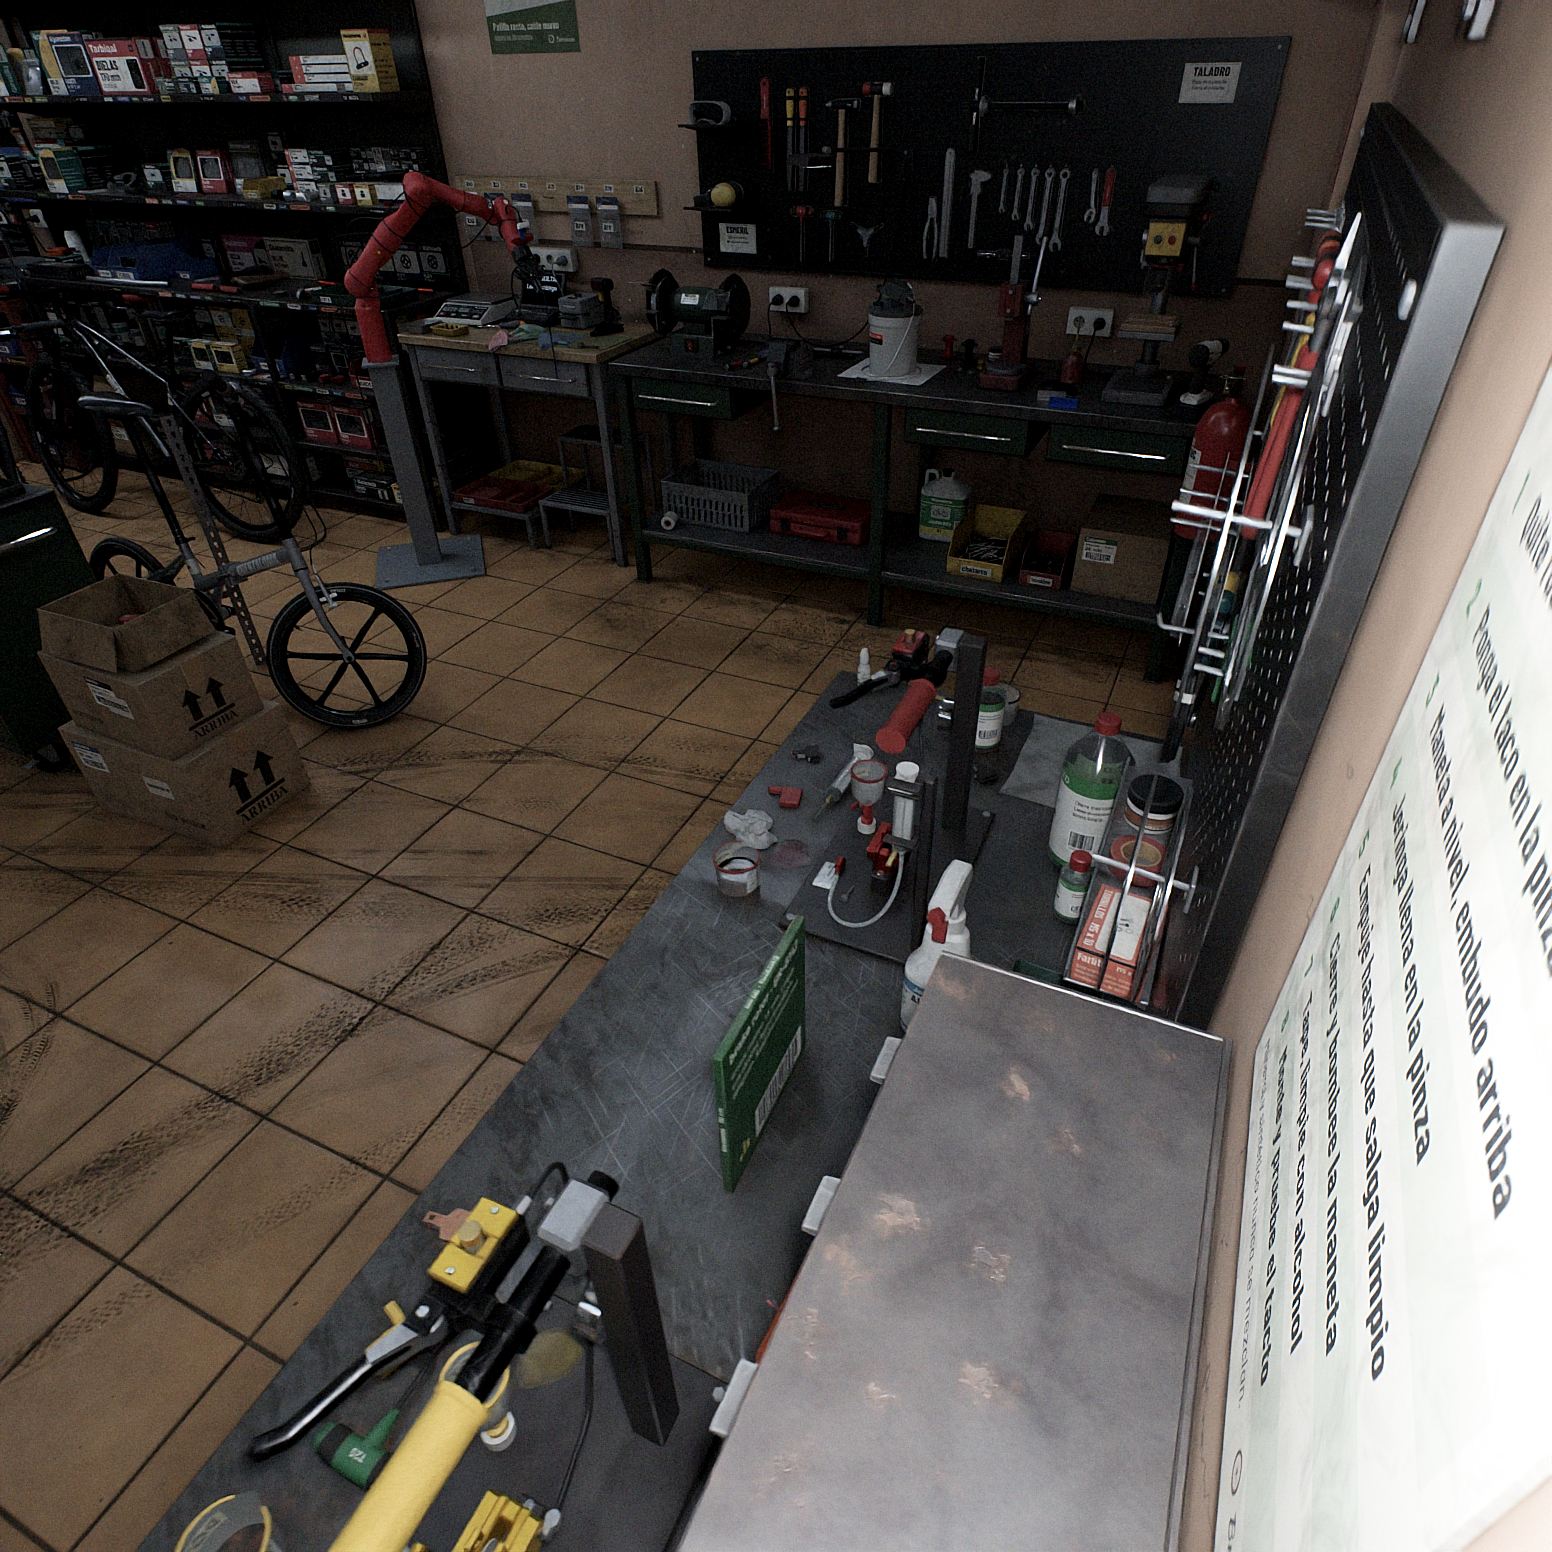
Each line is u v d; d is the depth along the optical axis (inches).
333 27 159.04
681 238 154.12
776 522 155.03
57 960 96.29
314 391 176.98
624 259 160.05
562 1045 43.64
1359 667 15.20
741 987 46.21
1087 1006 18.24
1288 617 19.73
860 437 159.79
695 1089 41.66
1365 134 39.12
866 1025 44.27
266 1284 70.26
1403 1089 7.73
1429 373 13.53
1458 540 11.13
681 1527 29.22
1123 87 119.78
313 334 186.03
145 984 93.56
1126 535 130.33
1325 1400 7.67
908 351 131.71
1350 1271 7.87
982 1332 13.61
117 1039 88.30
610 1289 24.89
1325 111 113.69
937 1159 15.76
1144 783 41.00
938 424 127.93
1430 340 13.33
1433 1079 7.14
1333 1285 8.20
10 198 209.48
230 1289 70.02
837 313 150.29
